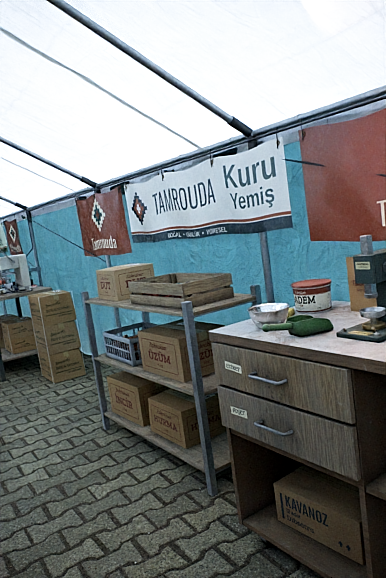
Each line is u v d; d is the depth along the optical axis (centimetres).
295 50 192.7
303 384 149.4
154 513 225.7
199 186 307.0
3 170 468.1
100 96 275.9
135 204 373.4
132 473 266.1
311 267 257.2
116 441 309.1
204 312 227.2
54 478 272.0
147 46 224.1
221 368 182.7
